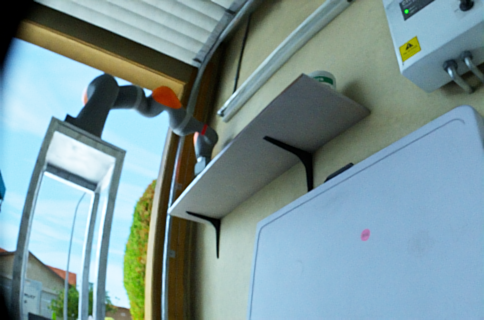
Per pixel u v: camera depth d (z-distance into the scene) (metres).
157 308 1.607
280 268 1.049
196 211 1.636
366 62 1.232
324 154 1.247
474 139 0.723
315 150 1.285
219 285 1.589
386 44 1.183
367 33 1.286
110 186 1.013
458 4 0.773
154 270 1.695
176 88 2.362
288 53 1.671
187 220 1.997
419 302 0.654
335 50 1.409
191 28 2.031
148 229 3.140
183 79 2.337
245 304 1.369
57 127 0.847
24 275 0.794
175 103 1.666
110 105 1.211
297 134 1.183
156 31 1.935
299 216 1.087
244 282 1.416
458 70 0.860
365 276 0.785
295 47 1.642
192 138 2.222
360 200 0.908
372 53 1.224
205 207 1.606
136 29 1.851
